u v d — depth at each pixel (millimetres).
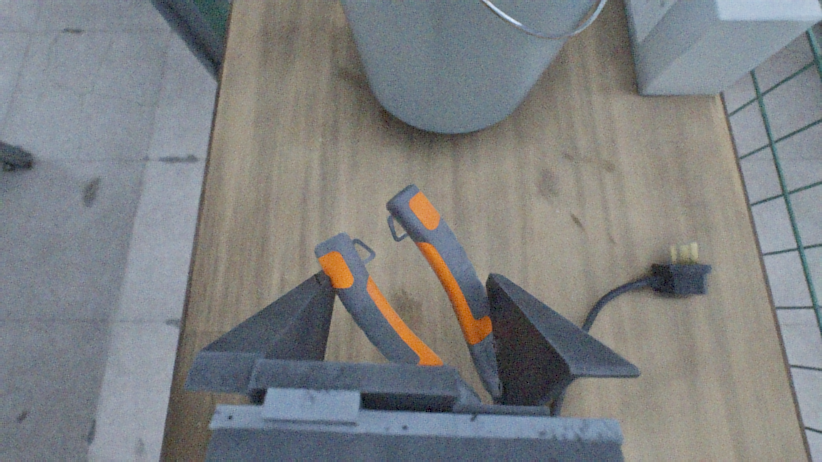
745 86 1287
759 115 1258
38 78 1342
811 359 1060
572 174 386
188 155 1255
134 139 1274
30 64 1358
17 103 1317
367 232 374
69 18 1408
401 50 268
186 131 1278
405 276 362
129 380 1076
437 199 382
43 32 1394
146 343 1101
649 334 345
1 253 1179
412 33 244
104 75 1341
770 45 331
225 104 414
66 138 1279
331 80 420
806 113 1257
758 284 355
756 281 355
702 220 371
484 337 180
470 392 183
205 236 375
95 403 1061
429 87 303
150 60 1354
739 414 326
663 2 367
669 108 404
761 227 1160
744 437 322
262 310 127
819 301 1100
